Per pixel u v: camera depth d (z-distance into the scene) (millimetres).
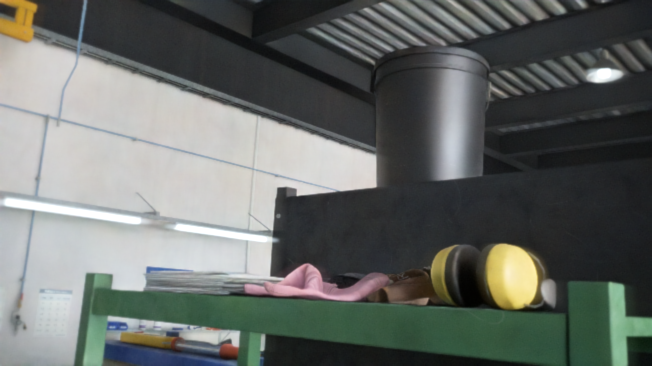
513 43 7591
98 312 1149
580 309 559
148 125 6367
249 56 7527
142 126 6312
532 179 1133
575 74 9092
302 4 6828
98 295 1161
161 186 6414
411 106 1500
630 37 6636
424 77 1500
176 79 6469
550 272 1078
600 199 1044
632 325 712
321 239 1466
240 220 7171
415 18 7592
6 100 5328
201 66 6958
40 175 5428
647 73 8687
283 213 1573
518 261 729
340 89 8749
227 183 7079
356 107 9035
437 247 1244
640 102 8624
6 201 4796
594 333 547
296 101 8081
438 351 651
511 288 718
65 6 5813
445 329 650
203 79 6962
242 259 7138
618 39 6699
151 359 1944
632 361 964
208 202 6850
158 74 6307
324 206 1480
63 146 5669
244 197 7251
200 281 990
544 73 8926
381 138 1562
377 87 1618
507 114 10077
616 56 8386
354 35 8169
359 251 1380
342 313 750
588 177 1064
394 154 1508
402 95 1518
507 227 1149
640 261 983
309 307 788
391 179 1505
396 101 1527
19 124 5391
